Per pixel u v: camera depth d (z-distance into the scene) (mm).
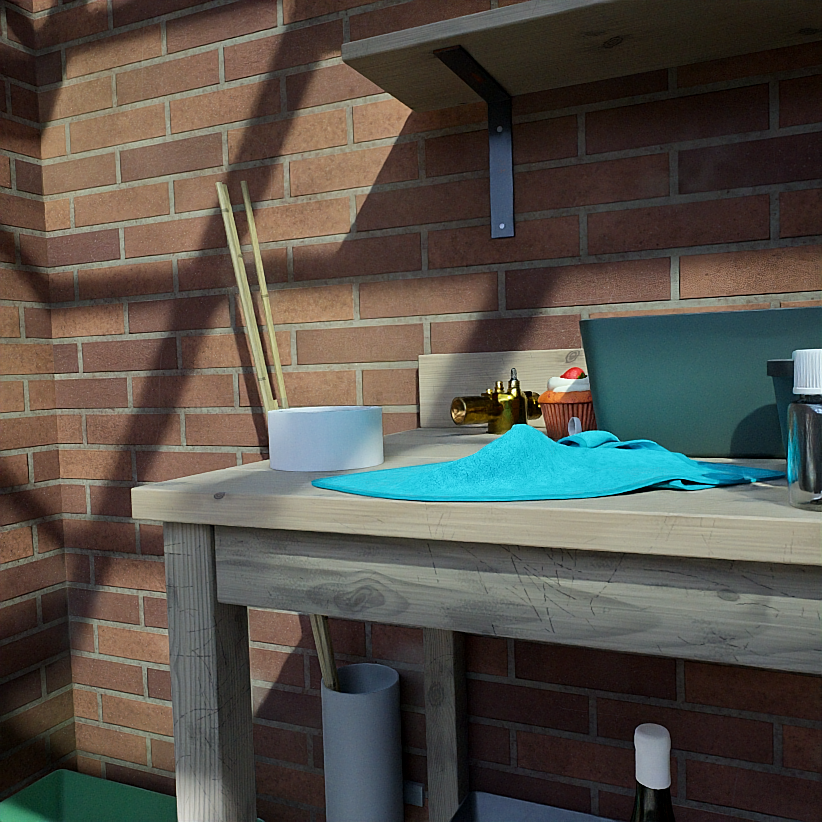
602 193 971
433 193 1064
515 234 1020
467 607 501
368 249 1110
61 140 1339
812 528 393
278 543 559
